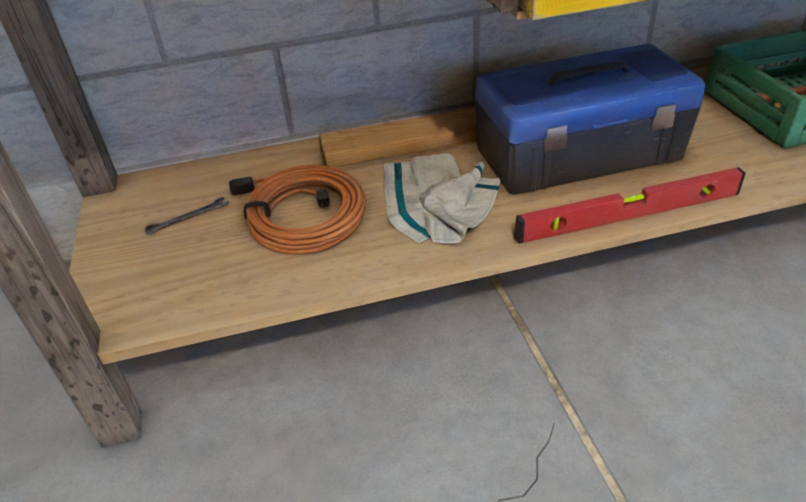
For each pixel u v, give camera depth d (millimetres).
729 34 1687
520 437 1155
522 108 1228
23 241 895
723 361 1252
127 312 1139
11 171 883
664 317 1346
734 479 1070
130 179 1462
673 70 1299
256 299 1142
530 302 1403
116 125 1427
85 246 1288
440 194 1284
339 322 1395
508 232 1236
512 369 1270
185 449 1182
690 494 1056
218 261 1227
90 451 1192
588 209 1198
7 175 867
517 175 1289
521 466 1113
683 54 1689
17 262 913
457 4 1453
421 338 1346
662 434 1142
